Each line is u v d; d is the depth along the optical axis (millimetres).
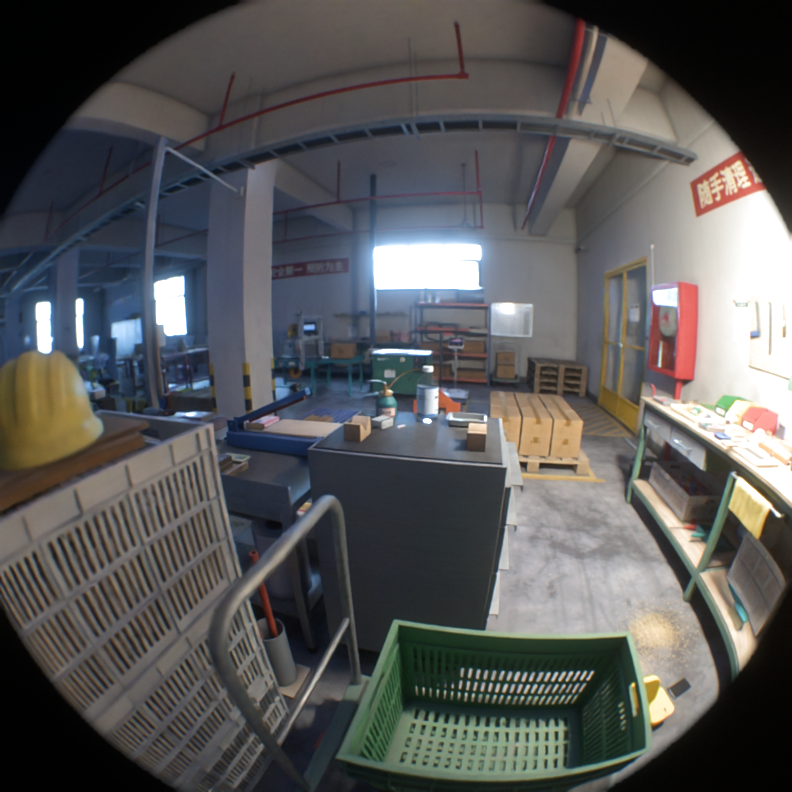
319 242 7901
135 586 422
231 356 3399
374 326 6100
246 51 1817
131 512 434
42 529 275
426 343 7301
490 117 2028
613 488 2550
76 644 277
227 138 2850
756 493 814
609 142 1945
